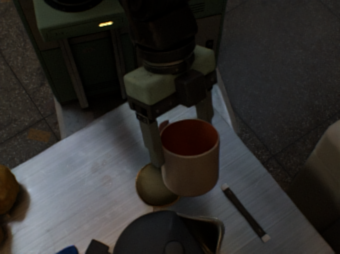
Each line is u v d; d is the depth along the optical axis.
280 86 1.927
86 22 0.962
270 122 1.864
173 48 0.579
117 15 0.966
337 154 0.784
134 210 0.805
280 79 1.940
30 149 1.826
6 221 0.800
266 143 1.829
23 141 1.839
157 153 0.646
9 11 2.084
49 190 0.820
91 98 1.723
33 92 1.924
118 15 0.967
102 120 0.872
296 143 1.828
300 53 1.988
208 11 1.431
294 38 2.018
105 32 1.401
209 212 0.803
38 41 1.364
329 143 0.786
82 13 0.958
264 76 1.946
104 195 0.816
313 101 1.899
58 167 0.837
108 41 1.442
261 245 0.781
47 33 0.961
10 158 1.812
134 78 0.596
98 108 1.711
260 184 0.822
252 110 1.885
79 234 0.790
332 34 2.024
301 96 1.908
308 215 1.014
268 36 2.023
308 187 0.942
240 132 1.848
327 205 0.914
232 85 1.930
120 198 0.814
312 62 1.970
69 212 0.805
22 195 0.817
